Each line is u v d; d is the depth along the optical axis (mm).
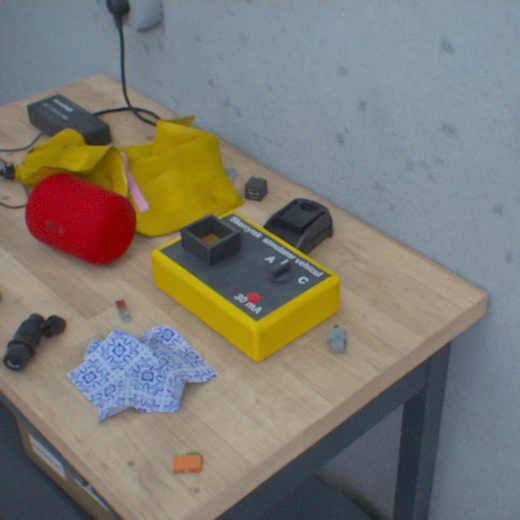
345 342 1122
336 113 1307
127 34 1637
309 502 1683
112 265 1252
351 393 1064
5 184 1414
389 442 1588
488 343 1283
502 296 1220
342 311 1183
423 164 1221
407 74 1170
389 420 1557
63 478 1662
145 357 1078
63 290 1206
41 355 1105
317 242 1291
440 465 1503
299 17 1276
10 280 1221
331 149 1352
